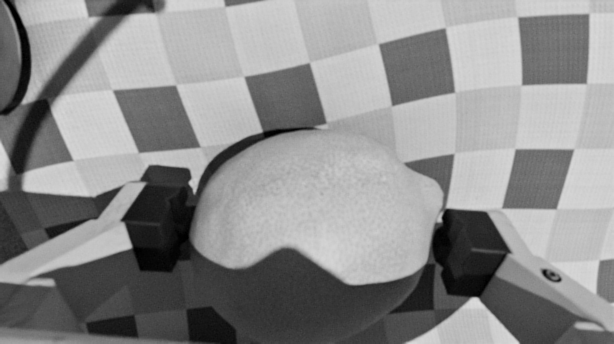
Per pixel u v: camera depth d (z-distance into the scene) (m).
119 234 0.076
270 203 0.072
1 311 0.056
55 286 0.061
